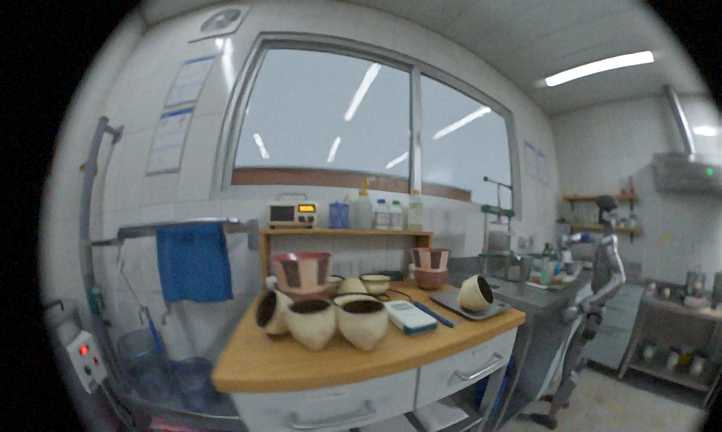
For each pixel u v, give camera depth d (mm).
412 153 1040
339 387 285
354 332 306
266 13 459
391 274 866
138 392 215
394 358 318
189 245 423
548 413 769
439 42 956
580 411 662
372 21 741
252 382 214
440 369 375
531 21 555
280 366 260
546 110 1607
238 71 525
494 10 587
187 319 572
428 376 364
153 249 472
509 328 454
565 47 633
